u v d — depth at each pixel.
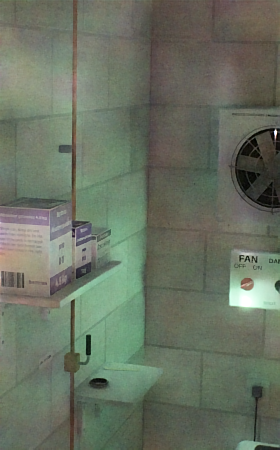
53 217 2.004
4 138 2.119
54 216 2.010
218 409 3.334
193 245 3.263
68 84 2.476
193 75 3.164
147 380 2.763
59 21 2.385
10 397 2.255
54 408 2.547
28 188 2.270
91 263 2.289
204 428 3.362
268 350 3.239
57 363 2.544
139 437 3.403
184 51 3.161
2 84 2.089
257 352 3.253
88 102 2.634
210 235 3.237
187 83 3.175
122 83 2.918
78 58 2.534
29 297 2.009
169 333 3.345
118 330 3.062
